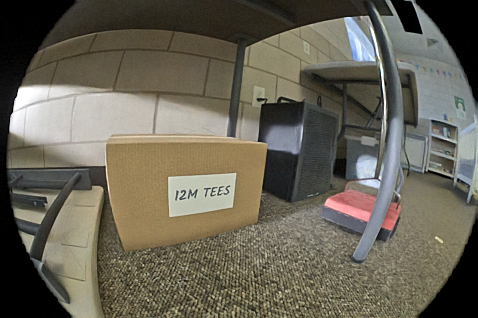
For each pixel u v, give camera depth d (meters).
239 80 0.705
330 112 0.717
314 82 1.145
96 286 0.132
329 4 0.288
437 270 0.106
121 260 0.249
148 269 0.256
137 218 0.299
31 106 0.208
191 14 0.436
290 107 0.666
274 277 0.290
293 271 0.307
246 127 0.910
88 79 0.427
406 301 0.097
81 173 0.404
